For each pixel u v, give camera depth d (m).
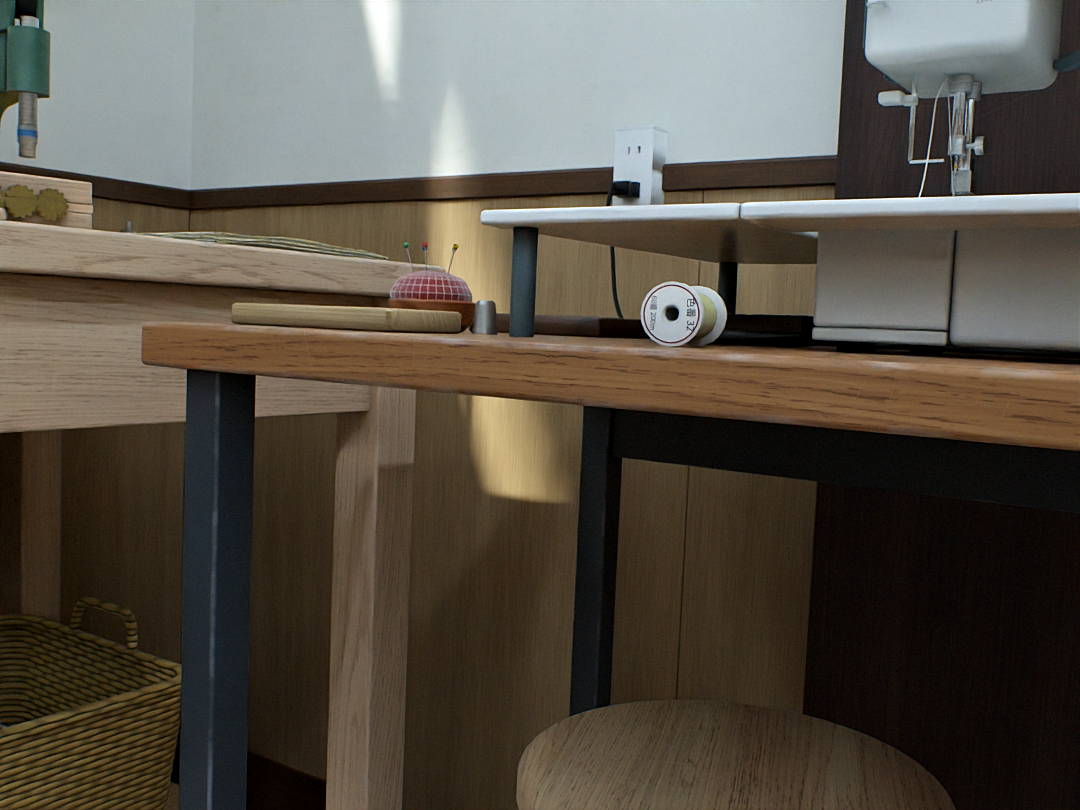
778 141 1.113
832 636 1.047
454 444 1.370
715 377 0.454
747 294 1.138
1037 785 0.945
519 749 1.329
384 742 1.053
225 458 0.676
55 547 1.405
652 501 1.211
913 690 1.004
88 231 0.731
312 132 1.495
